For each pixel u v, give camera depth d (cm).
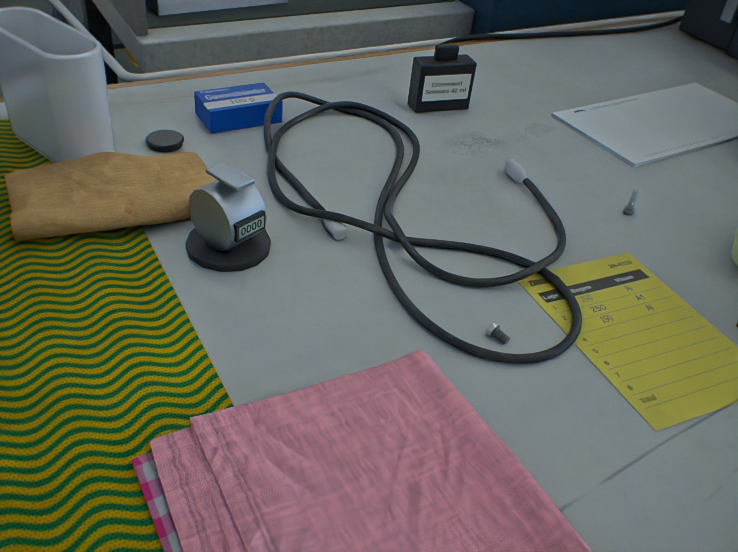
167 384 40.2
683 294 51.4
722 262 55.1
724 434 41.1
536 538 33.2
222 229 47.6
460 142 67.1
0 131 60.8
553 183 62.5
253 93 66.4
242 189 47.9
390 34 97.7
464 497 35.1
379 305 47.5
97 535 32.7
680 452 39.8
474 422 38.1
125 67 253.8
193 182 53.5
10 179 52.3
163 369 41.1
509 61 84.6
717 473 38.9
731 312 50.2
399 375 41.2
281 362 42.6
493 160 64.8
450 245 52.8
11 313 43.6
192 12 90.8
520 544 33.2
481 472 36.0
